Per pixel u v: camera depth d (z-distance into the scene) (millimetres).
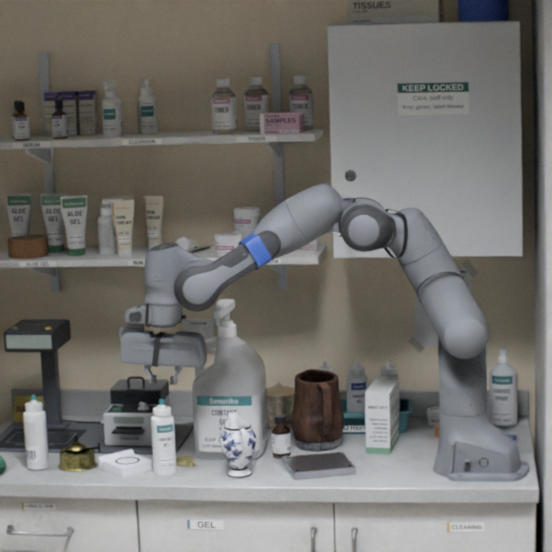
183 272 3212
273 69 3726
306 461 3403
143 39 3773
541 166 3306
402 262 3255
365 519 3285
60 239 3790
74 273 3903
